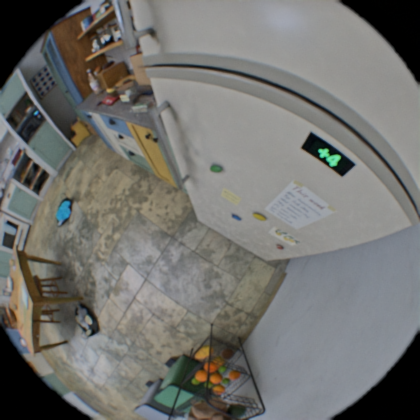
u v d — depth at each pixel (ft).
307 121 0.573
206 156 1.395
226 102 0.759
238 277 3.928
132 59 1.925
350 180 0.639
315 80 0.371
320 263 2.443
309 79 0.386
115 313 3.458
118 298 3.659
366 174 0.521
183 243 4.298
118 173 5.261
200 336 3.304
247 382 1.501
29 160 3.701
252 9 0.196
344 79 0.272
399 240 0.730
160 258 4.148
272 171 1.058
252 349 2.447
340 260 1.867
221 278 3.931
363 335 0.572
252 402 0.816
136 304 3.627
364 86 0.223
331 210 0.947
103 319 3.321
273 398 0.751
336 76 0.288
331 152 0.606
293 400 0.503
